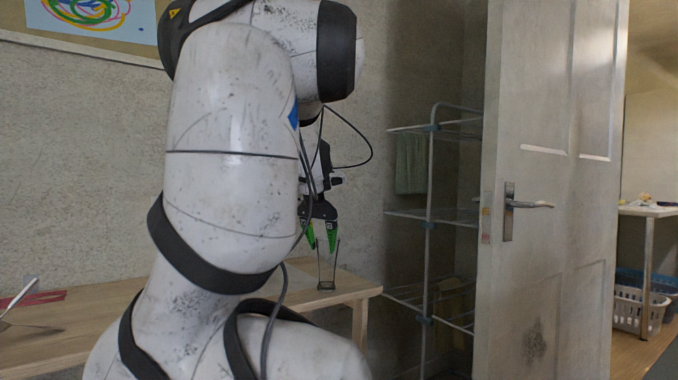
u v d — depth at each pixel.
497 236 0.834
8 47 0.854
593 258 1.210
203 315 0.277
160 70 1.052
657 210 2.473
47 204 0.909
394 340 1.700
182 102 0.250
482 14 1.839
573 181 1.083
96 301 0.834
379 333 1.639
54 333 0.668
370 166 1.563
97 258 0.978
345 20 0.330
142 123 1.029
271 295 0.913
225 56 0.247
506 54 0.825
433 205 1.833
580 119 1.096
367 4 1.515
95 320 0.730
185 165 0.245
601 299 1.285
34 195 0.894
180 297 0.252
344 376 0.246
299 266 1.209
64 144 0.925
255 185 0.250
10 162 0.864
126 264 1.020
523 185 0.899
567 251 1.078
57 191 0.920
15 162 0.870
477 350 0.855
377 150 1.584
